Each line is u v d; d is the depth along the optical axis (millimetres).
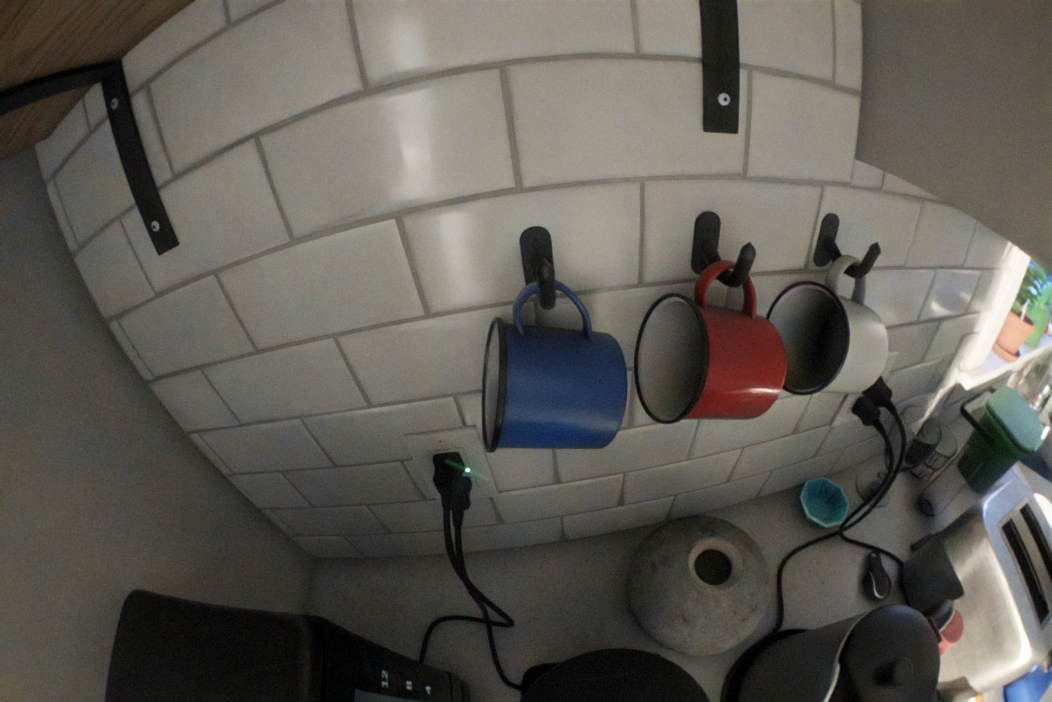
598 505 455
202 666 122
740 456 426
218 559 321
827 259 249
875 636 174
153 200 163
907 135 139
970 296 287
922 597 280
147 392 268
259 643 139
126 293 205
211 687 114
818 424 405
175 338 242
